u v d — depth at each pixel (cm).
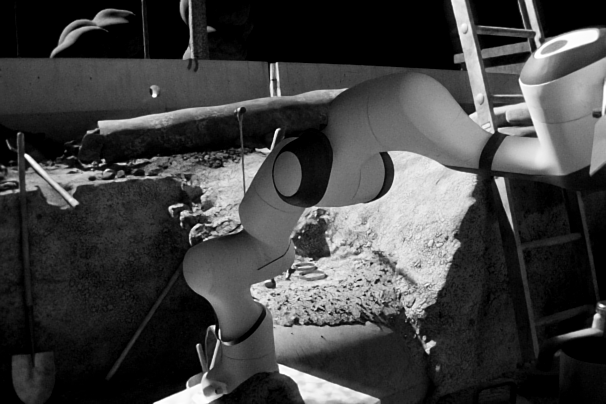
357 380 193.8
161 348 315.7
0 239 275.1
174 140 398.2
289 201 81.1
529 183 225.4
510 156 66.9
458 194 214.8
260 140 423.0
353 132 77.5
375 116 73.2
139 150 387.8
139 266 317.0
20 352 279.7
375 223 260.2
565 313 208.9
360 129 76.1
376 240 255.8
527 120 240.5
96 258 302.9
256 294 233.5
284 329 198.9
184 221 301.1
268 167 92.3
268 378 75.4
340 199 83.2
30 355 278.0
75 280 298.6
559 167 60.5
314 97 460.2
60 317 291.1
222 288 100.2
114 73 483.4
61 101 454.5
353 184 82.7
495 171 68.9
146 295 316.2
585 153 57.2
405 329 210.6
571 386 60.2
